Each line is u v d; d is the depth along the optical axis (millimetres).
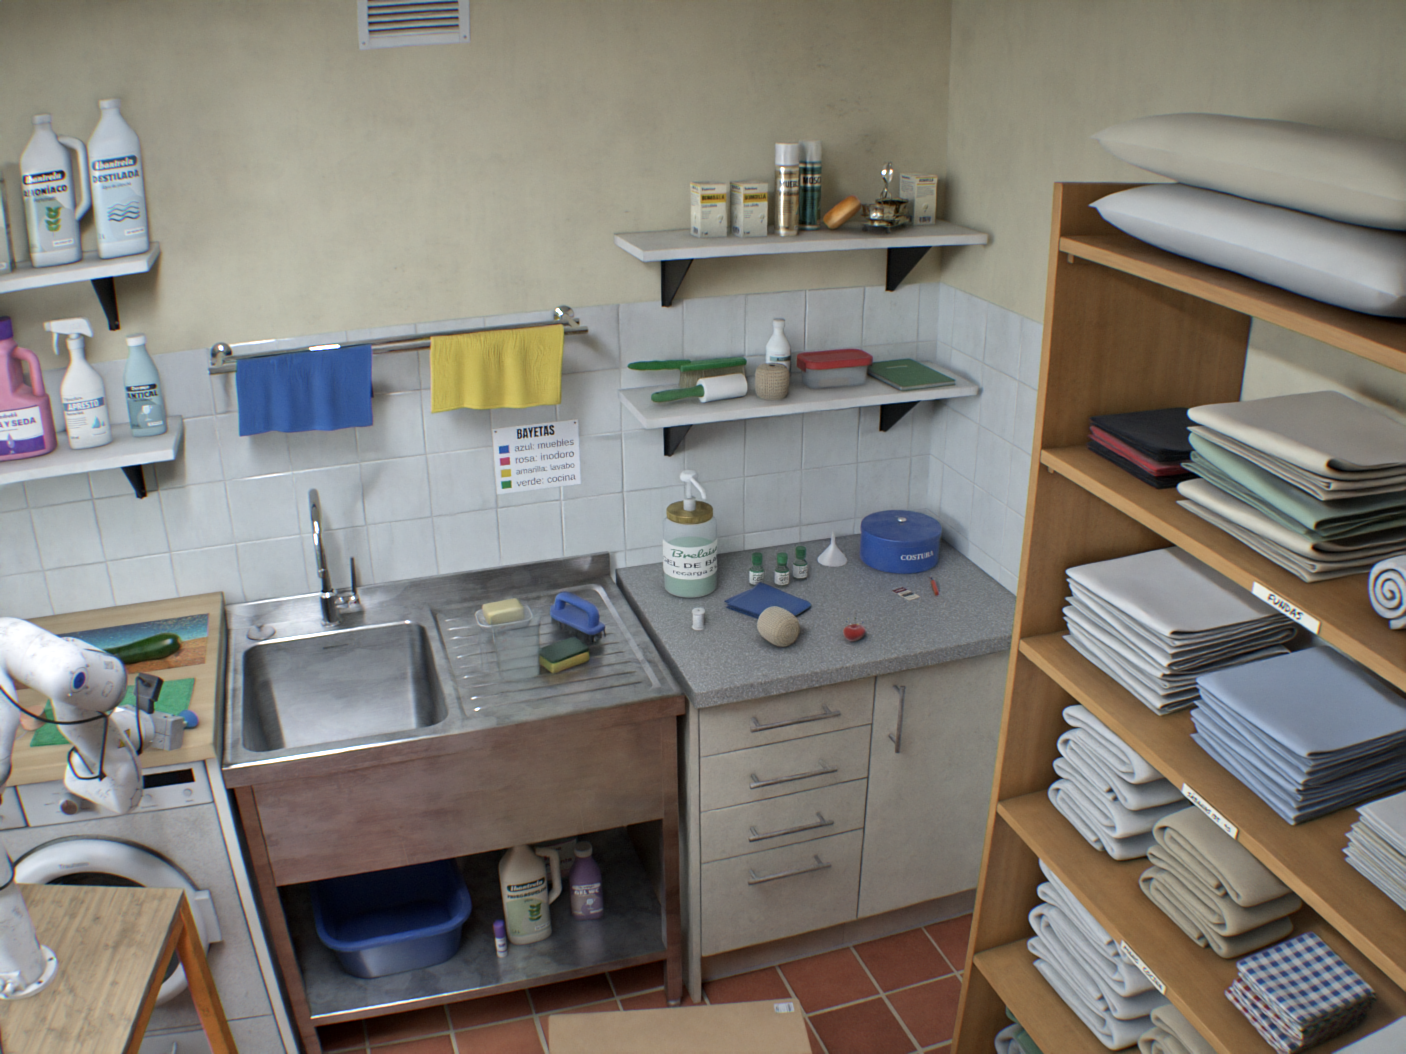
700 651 2557
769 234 2592
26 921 1601
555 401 2550
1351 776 1524
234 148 2277
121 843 2144
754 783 2544
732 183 2546
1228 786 1602
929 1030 2711
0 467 2168
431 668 2633
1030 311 2569
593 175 2551
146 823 2137
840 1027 2730
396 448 2643
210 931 2240
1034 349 2577
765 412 2637
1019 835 2089
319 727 2720
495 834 2411
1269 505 1493
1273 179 1356
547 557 2868
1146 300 1834
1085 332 1819
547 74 2429
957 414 2943
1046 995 2189
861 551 2970
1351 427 1565
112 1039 1537
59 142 2030
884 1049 2660
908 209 2736
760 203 2540
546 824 2442
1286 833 1496
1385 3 1501
